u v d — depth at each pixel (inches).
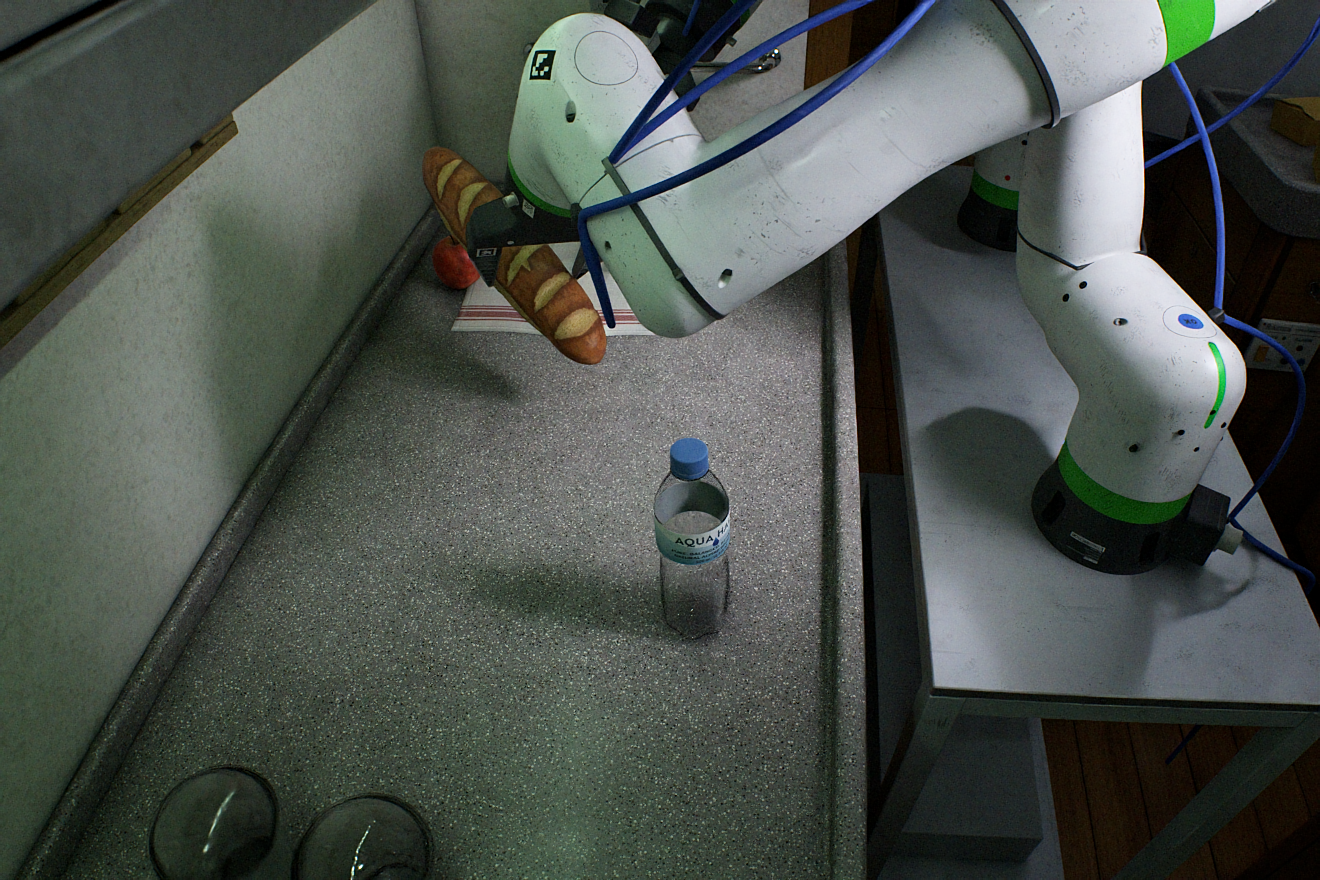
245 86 11.45
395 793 26.23
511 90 49.47
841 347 41.07
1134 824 59.00
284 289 36.57
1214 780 33.91
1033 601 31.37
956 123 19.83
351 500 35.65
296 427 37.48
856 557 31.78
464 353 42.84
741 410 39.21
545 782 26.52
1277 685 28.05
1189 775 61.45
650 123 21.16
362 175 42.75
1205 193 67.42
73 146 8.45
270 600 31.86
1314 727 28.42
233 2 10.87
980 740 54.63
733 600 31.57
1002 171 47.20
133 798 25.85
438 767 26.91
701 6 35.58
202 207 30.21
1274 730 30.06
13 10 7.56
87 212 8.79
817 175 20.47
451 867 24.50
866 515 71.37
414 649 30.24
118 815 25.40
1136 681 28.61
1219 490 35.15
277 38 12.06
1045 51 18.44
